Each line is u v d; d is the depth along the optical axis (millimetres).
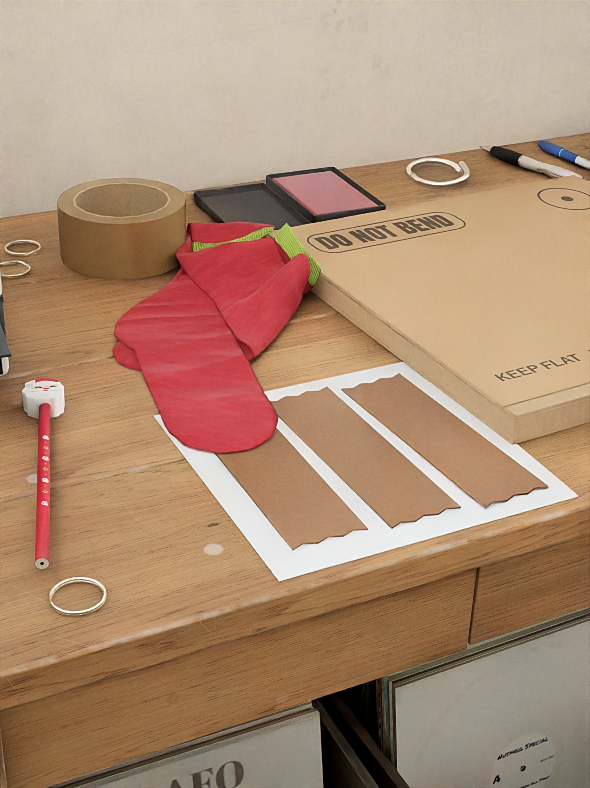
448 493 759
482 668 1289
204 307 967
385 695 1263
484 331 900
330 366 896
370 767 1253
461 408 848
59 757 707
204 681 730
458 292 956
